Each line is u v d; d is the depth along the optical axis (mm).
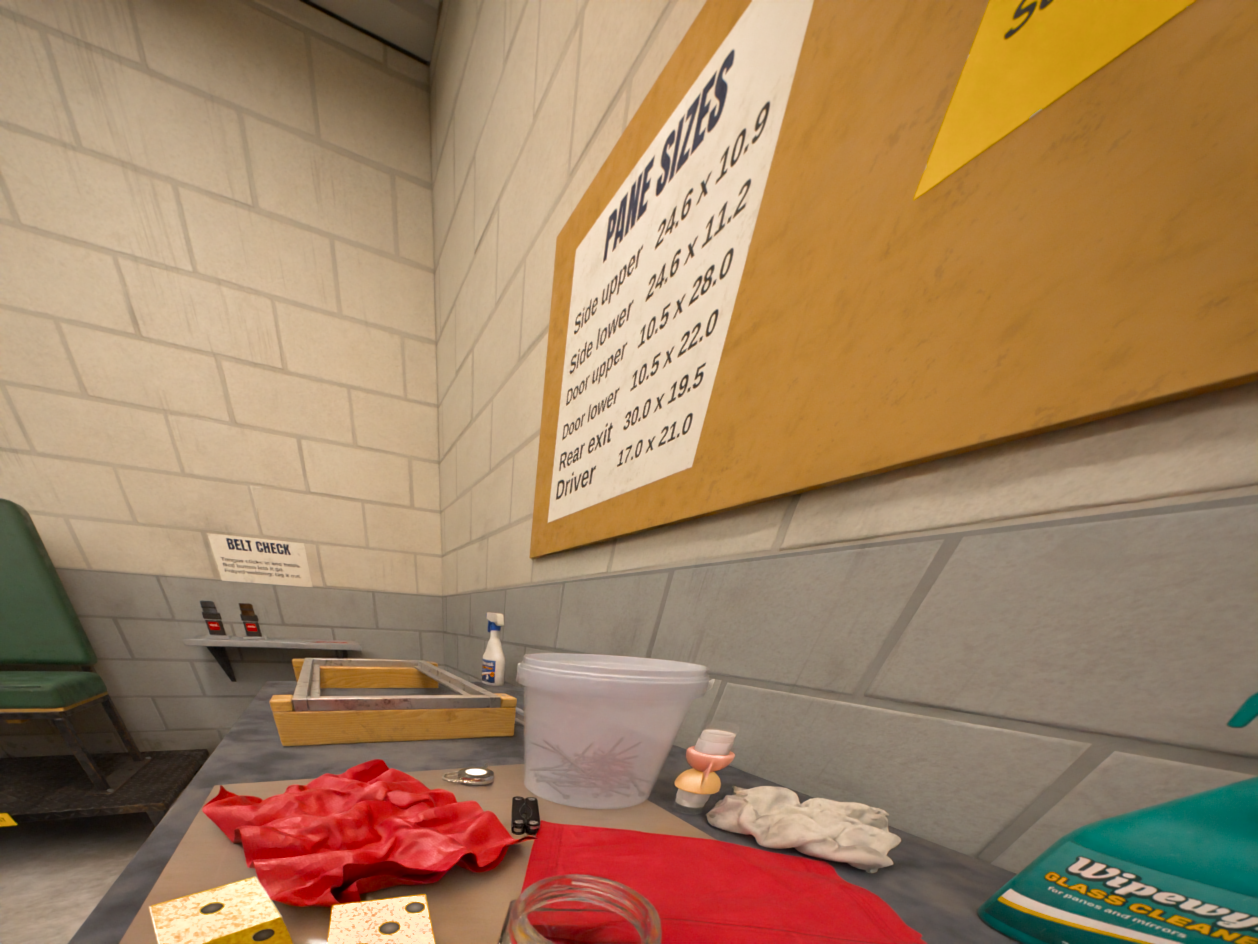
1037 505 351
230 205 1229
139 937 259
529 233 917
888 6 364
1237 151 248
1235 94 246
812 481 482
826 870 377
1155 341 281
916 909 334
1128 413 306
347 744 673
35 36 1009
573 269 780
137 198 1175
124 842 1676
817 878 350
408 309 1464
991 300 341
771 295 487
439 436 1688
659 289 620
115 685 1828
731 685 652
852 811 435
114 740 1953
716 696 684
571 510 919
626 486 753
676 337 608
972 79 330
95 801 1456
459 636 1924
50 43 1019
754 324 509
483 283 1141
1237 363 259
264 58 1117
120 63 1060
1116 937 261
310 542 1759
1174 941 244
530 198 892
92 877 1455
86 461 1428
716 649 666
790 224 458
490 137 986
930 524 413
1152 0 262
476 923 287
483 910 300
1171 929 244
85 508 1490
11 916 1258
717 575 640
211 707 2006
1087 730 348
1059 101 298
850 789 522
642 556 778
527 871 347
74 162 1115
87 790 1537
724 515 613
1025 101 310
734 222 509
